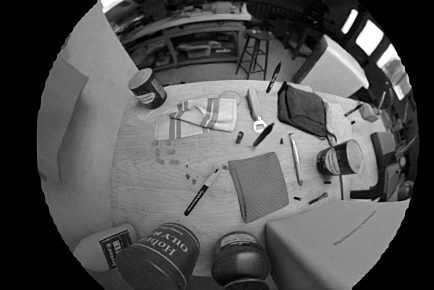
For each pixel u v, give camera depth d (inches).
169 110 12.64
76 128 5.49
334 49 19.13
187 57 59.31
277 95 13.50
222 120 12.03
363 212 4.02
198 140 11.46
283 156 10.94
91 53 4.96
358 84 20.17
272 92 13.65
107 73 8.73
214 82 14.09
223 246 6.54
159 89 11.37
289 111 11.40
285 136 11.65
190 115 11.75
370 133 12.99
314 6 28.38
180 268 4.02
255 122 11.79
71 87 3.21
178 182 10.08
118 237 5.43
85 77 4.41
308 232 5.29
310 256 3.00
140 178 10.03
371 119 12.91
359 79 18.69
